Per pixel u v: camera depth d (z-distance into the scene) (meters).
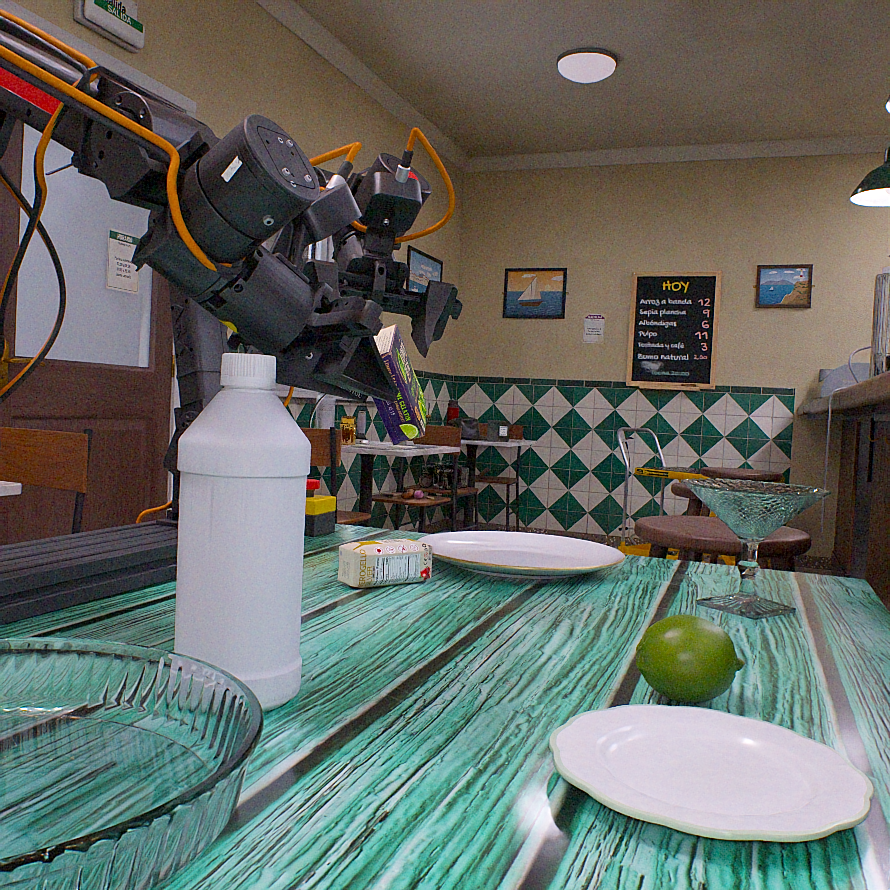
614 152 5.858
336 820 0.400
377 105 4.917
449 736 0.511
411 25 4.080
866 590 1.027
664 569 1.108
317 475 4.529
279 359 0.580
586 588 0.965
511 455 6.237
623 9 3.799
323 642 0.697
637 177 5.862
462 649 0.697
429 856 0.372
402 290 0.792
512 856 0.375
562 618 0.819
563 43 4.195
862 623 0.853
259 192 0.484
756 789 0.439
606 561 1.069
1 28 0.649
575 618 0.821
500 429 5.156
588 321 6.007
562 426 6.092
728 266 5.654
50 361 2.795
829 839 0.402
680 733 0.510
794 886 0.359
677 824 0.381
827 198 5.419
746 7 3.706
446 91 4.932
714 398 5.704
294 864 0.360
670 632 0.580
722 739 0.504
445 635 0.738
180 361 1.012
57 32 2.696
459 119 5.409
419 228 5.611
